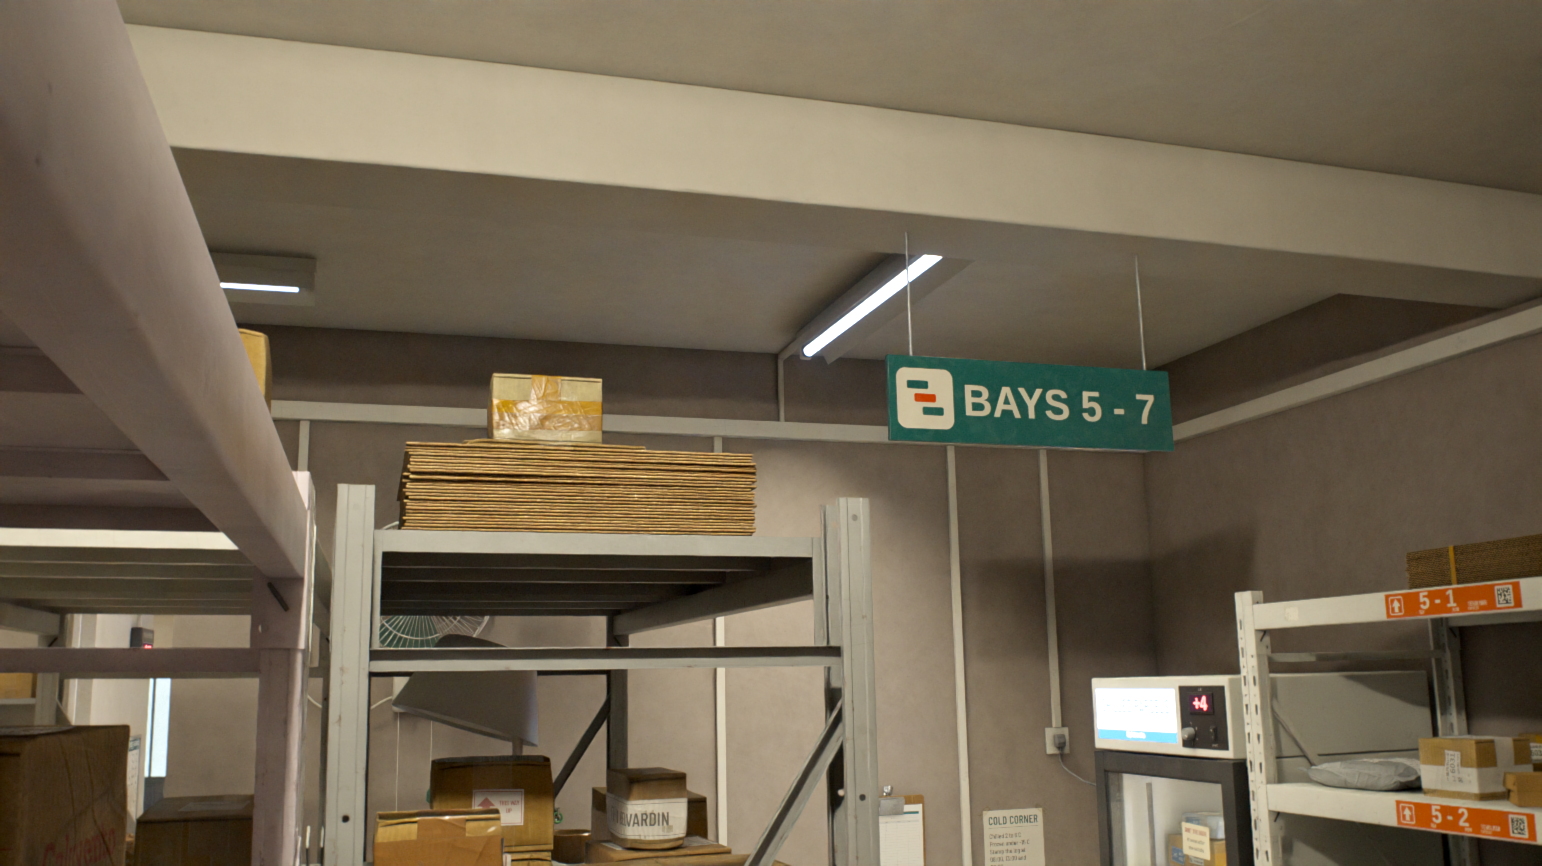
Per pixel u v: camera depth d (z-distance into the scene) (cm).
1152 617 428.6
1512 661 289.7
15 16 18.8
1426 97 228.5
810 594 132.0
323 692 223.4
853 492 405.5
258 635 100.2
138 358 32.7
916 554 407.8
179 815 147.7
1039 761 407.2
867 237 241.2
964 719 400.6
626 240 299.3
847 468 406.3
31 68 19.8
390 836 115.9
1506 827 218.1
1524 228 272.4
